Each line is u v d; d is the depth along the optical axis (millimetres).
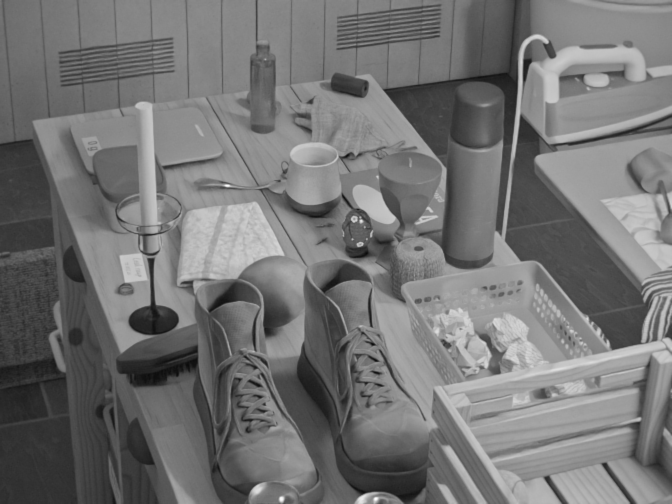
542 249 3962
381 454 1823
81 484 2953
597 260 3925
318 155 2389
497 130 2155
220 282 1939
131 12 4255
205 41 4376
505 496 1599
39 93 4288
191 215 2305
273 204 2400
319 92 2718
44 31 4198
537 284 2234
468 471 1686
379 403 1878
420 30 4589
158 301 2176
